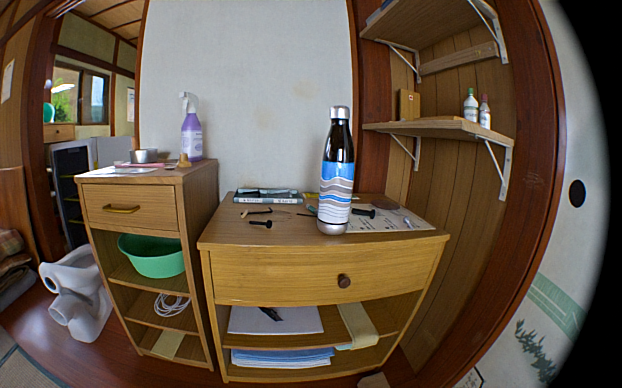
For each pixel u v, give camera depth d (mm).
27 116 700
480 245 352
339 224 402
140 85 714
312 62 679
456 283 419
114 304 522
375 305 610
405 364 510
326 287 413
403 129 475
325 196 404
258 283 414
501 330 190
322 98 711
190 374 560
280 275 407
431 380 348
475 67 319
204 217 585
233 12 636
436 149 568
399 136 697
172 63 692
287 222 490
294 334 531
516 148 230
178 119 746
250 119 740
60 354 437
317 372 528
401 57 616
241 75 701
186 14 638
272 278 410
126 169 484
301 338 515
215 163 697
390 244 377
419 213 669
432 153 592
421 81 597
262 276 409
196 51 680
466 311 338
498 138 242
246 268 406
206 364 576
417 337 526
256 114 735
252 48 674
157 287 507
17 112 699
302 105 721
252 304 430
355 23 622
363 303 630
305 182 789
